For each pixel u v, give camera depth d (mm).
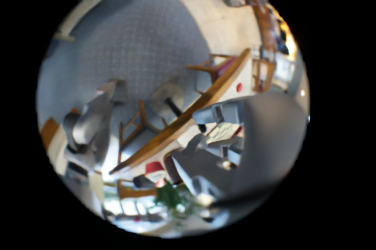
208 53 933
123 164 180
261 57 956
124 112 844
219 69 516
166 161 176
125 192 255
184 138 196
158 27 589
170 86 917
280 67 2083
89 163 118
